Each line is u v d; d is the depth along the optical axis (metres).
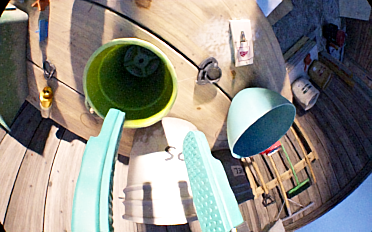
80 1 0.056
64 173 0.207
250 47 0.192
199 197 0.059
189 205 0.156
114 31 0.136
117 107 0.157
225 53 0.206
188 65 0.218
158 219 0.128
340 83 0.489
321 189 0.461
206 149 0.076
